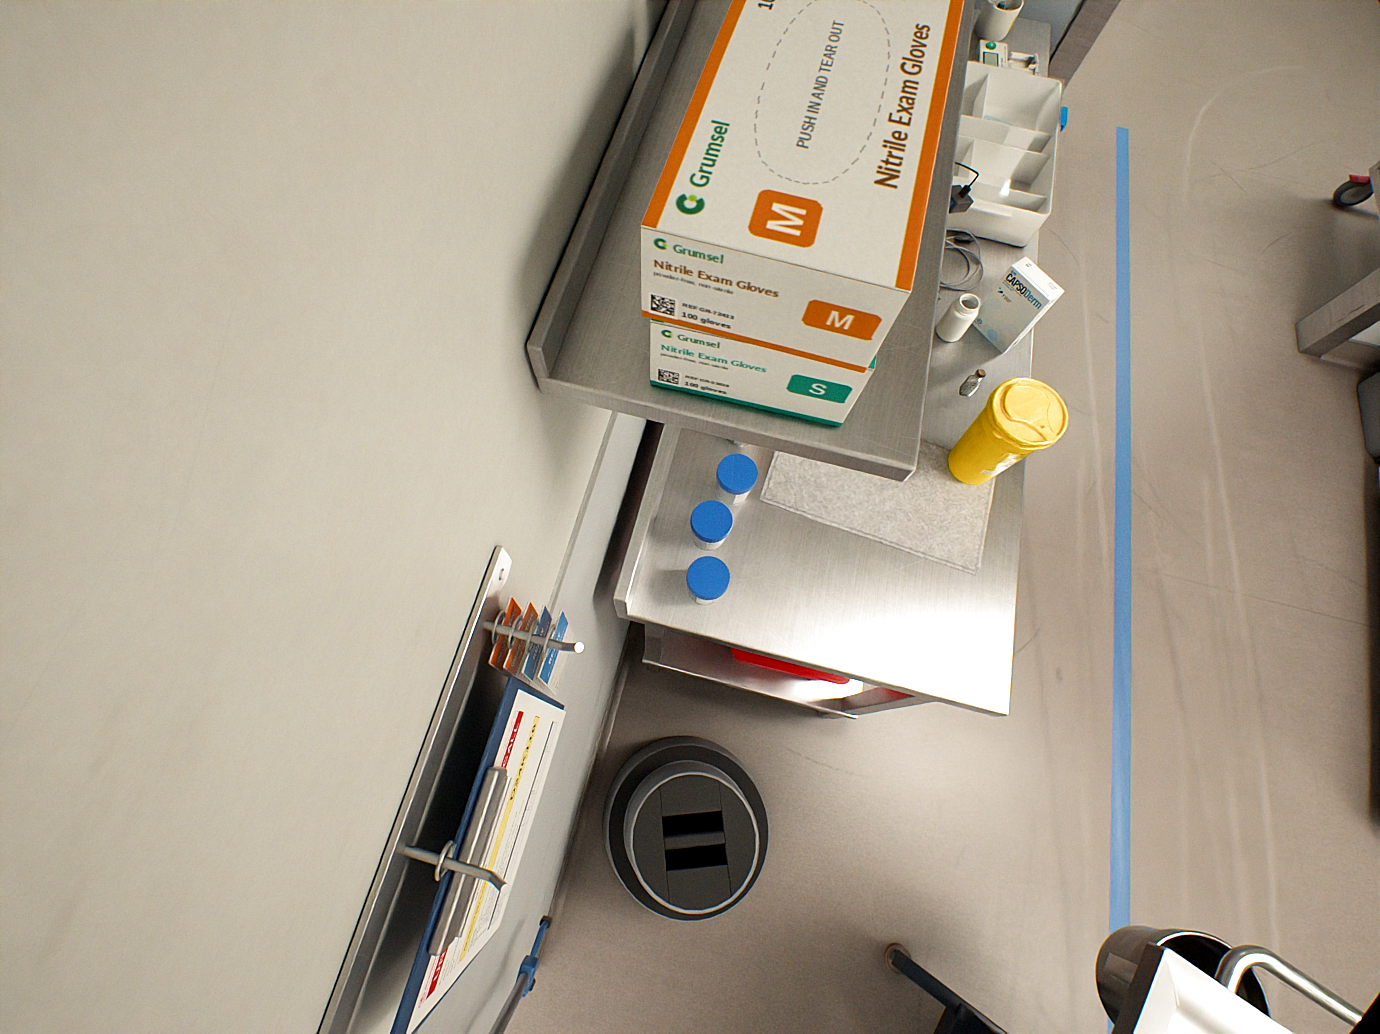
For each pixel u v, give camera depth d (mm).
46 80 111
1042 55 1473
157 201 138
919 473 1081
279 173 170
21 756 139
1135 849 1692
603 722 1684
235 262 163
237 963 245
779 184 306
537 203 355
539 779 663
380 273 227
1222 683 1853
